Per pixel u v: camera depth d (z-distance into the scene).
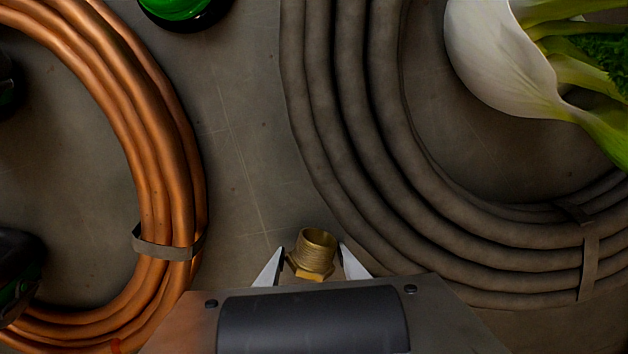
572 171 0.256
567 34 0.134
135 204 0.275
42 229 0.287
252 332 0.109
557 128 0.246
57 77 0.244
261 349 0.106
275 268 0.228
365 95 0.193
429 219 0.215
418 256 0.222
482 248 0.221
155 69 0.229
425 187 0.207
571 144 0.249
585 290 0.227
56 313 0.302
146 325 0.268
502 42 0.163
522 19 0.151
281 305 0.117
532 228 0.220
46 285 0.307
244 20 0.229
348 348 0.107
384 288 0.124
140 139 0.226
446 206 0.211
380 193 0.217
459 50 0.191
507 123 0.246
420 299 0.142
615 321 0.603
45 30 0.205
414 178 0.207
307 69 0.189
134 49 0.222
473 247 0.220
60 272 0.301
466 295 0.232
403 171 0.209
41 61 0.240
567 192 0.262
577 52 0.135
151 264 0.259
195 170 0.249
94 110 0.251
